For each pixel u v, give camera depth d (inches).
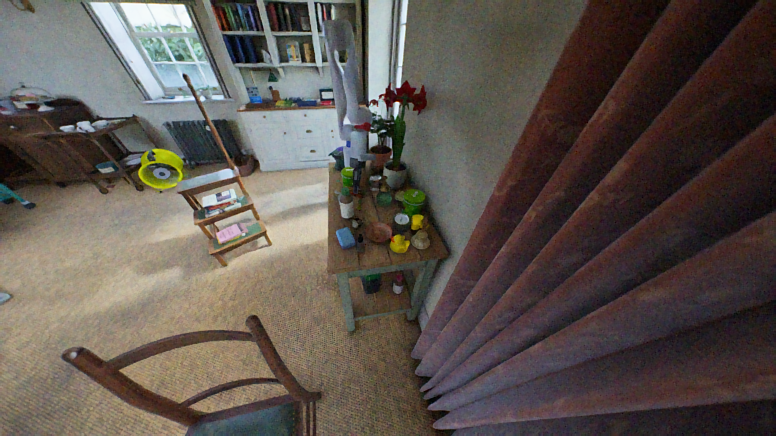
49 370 42.98
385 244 32.50
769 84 5.34
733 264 5.55
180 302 54.49
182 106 99.73
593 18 7.43
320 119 99.17
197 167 115.29
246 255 66.84
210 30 84.32
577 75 8.59
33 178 94.79
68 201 89.65
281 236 73.60
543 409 11.89
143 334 48.41
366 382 41.64
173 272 61.71
